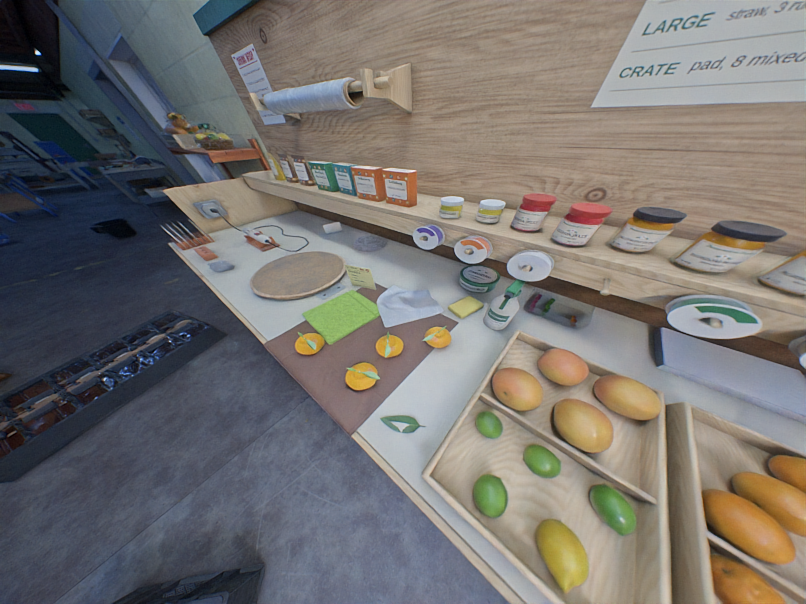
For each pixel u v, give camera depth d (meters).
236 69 0.931
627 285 0.402
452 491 0.346
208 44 0.952
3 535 0.808
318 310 0.688
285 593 0.694
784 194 0.351
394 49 0.536
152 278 2.188
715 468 0.362
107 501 0.876
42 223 3.599
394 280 0.824
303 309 0.705
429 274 0.852
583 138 0.445
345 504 0.854
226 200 1.213
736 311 0.304
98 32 1.557
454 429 0.385
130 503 0.870
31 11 2.390
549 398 0.458
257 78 0.891
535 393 0.400
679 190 0.415
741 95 0.317
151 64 1.407
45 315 1.779
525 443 0.396
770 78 0.297
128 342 1.390
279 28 0.682
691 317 0.338
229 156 1.224
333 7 0.554
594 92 0.396
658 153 0.399
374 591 0.694
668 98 0.354
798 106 0.299
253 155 1.300
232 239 1.161
